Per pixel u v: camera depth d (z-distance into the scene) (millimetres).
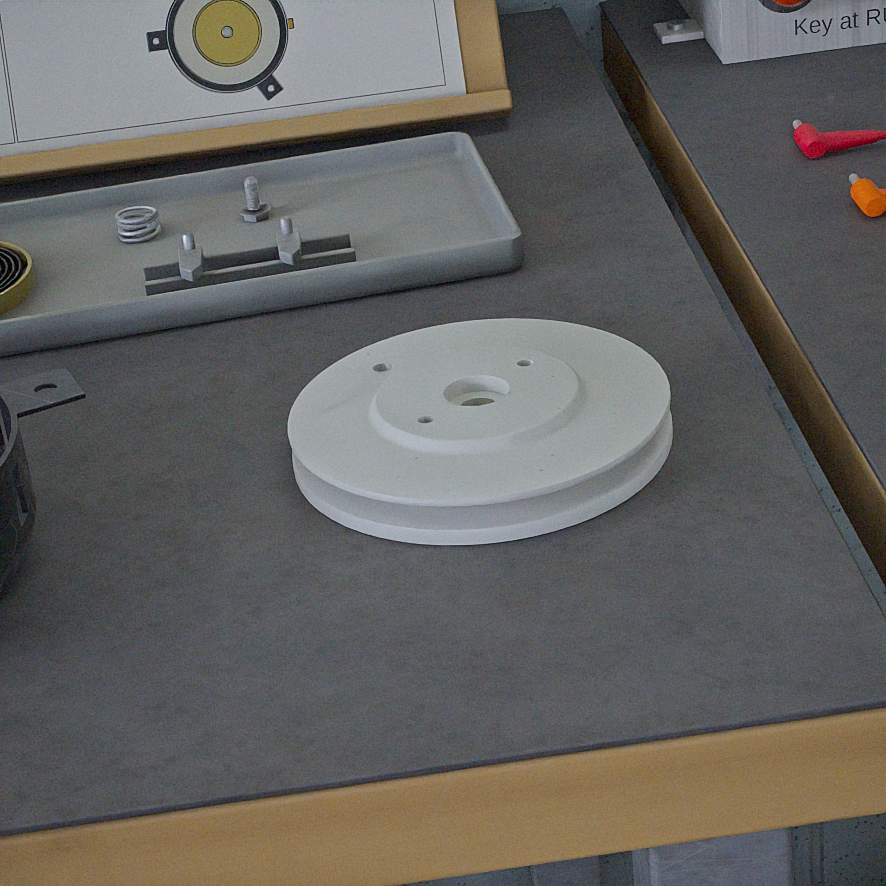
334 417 682
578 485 647
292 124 940
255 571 634
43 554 657
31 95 947
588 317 768
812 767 552
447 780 542
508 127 957
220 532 657
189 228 878
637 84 1020
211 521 664
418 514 642
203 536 656
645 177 884
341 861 551
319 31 952
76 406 748
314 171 910
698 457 667
